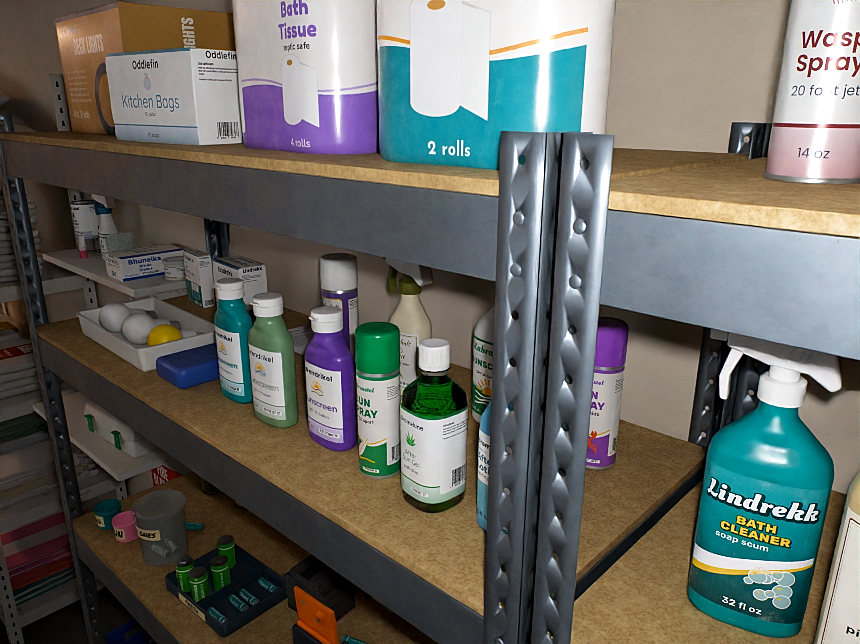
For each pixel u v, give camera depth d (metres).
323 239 0.649
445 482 0.740
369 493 0.789
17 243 1.297
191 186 0.798
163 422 1.015
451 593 0.640
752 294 0.388
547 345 0.516
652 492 0.794
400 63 0.611
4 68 2.406
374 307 1.313
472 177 0.513
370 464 0.815
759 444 0.542
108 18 1.061
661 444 0.907
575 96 0.538
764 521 0.548
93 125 1.205
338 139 0.737
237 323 0.981
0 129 1.261
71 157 1.026
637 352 0.947
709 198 0.403
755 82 0.767
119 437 1.746
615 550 0.714
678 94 0.829
